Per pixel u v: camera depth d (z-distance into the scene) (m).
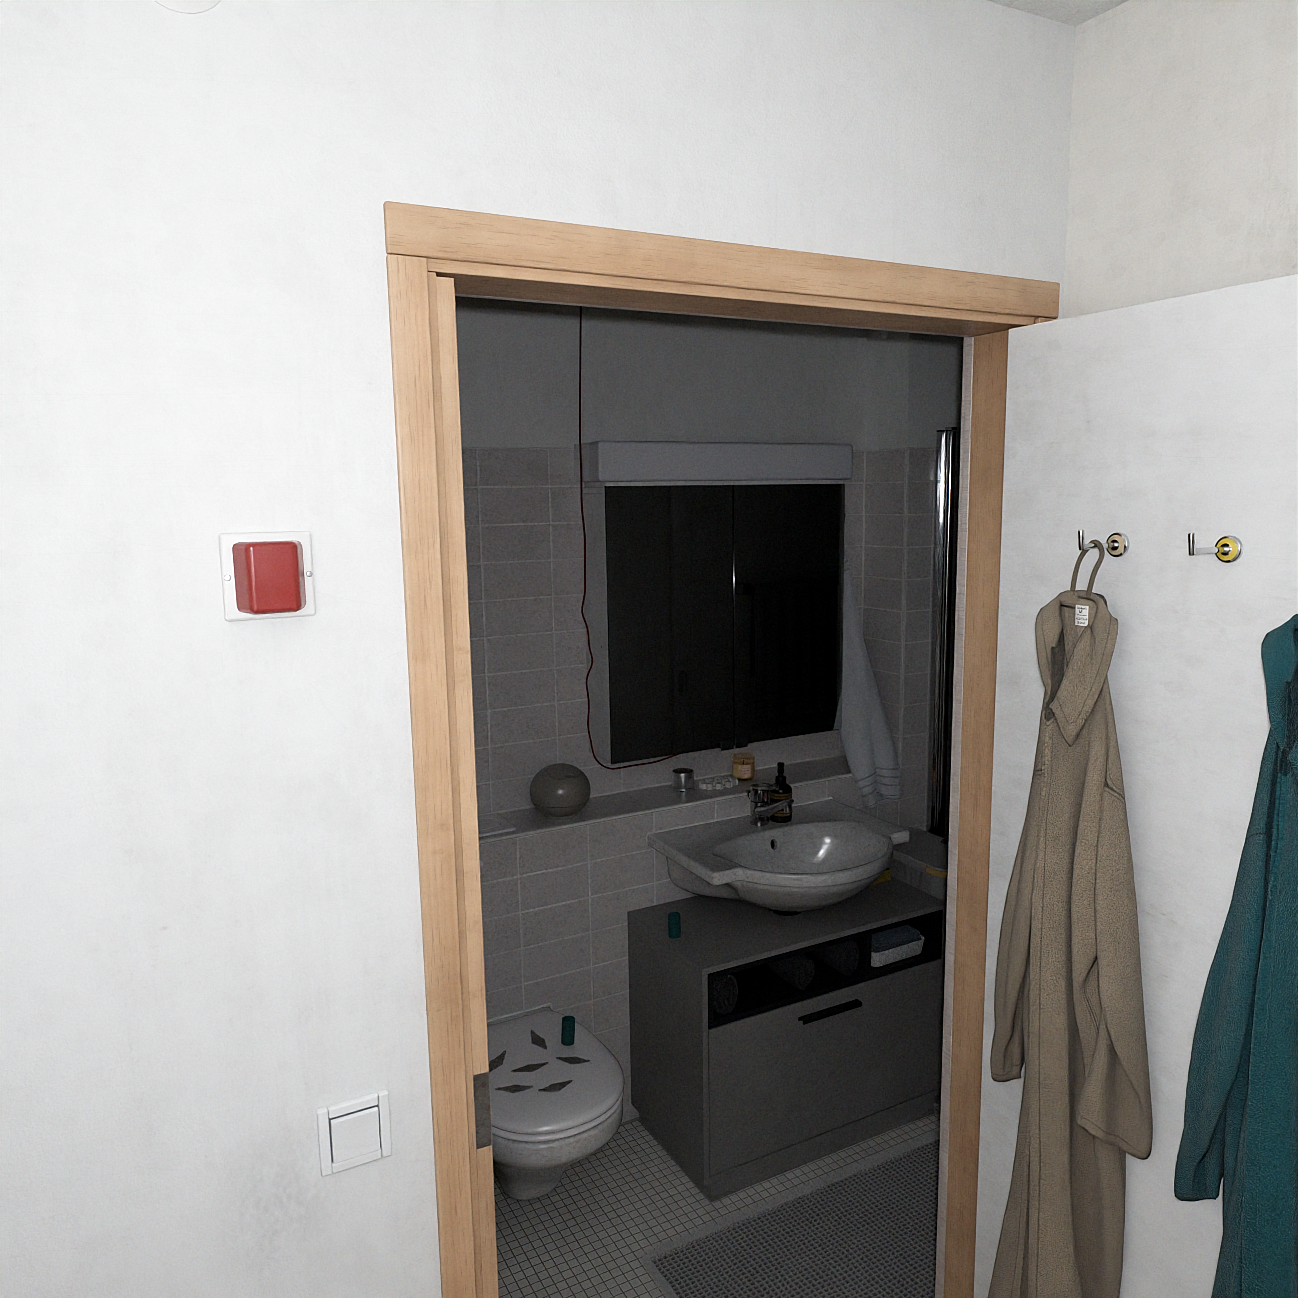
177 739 1.038
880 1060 2.789
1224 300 1.217
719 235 1.260
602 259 1.179
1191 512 1.277
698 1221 2.507
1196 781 1.302
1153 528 1.325
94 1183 1.054
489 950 2.631
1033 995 1.417
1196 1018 1.331
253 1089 1.120
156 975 1.057
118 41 0.938
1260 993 1.122
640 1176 2.676
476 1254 1.279
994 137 1.450
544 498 2.752
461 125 1.095
